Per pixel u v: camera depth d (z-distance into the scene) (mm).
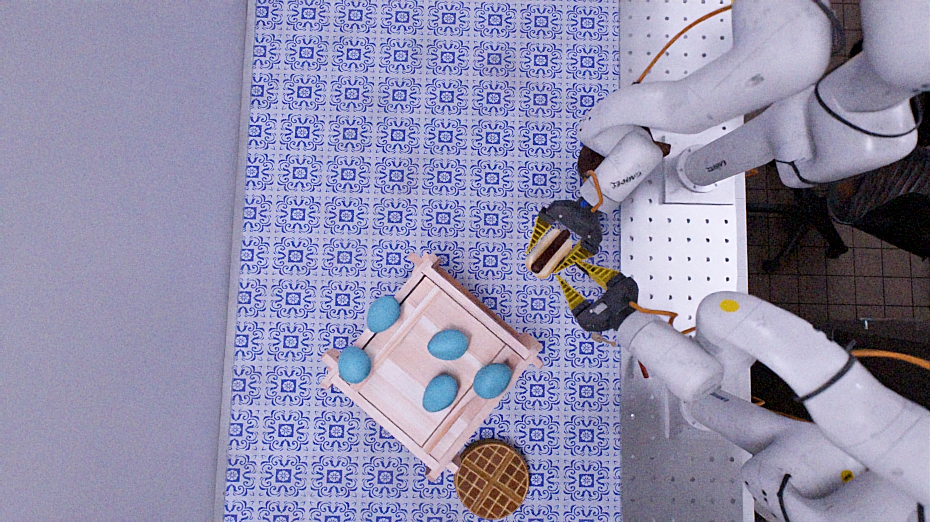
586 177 643
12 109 444
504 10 918
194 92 739
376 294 867
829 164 522
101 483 566
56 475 503
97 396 556
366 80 901
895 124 465
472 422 685
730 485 852
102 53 551
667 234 889
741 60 410
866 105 467
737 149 710
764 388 1565
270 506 832
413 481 841
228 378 850
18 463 459
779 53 379
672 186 882
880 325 1476
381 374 689
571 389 860
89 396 544
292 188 881
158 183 657
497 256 878
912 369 1059
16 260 452
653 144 570
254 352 854
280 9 909
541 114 902
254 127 889
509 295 872
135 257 615
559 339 867
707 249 888
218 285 825
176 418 713
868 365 1172
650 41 920
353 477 839
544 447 850
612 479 848
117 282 584
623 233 887
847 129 491
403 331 682
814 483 538
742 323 426
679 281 882
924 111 1857
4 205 439
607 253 882
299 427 845
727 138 738
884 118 468
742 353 459
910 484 336
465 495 803
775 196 1816
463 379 690
